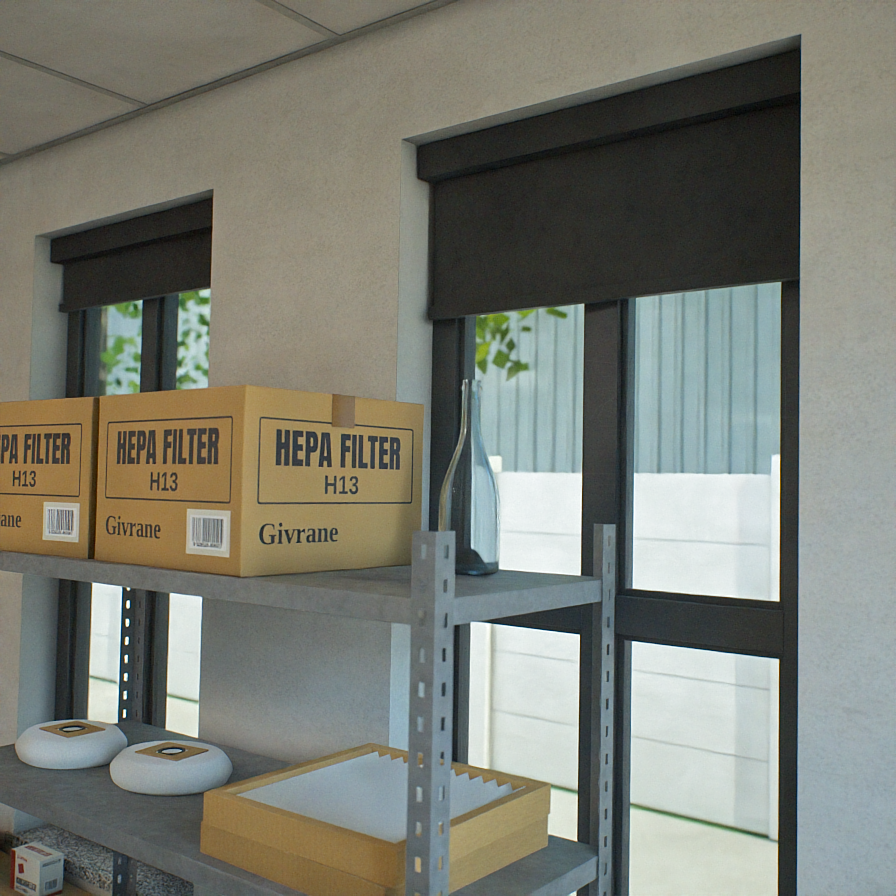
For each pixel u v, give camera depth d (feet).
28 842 8.049
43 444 5.656
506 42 5.456
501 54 5.473
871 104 4.246
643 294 5.100
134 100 7.277
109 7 5.830
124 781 5.543
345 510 5.026
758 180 4.777
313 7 5.805
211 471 4.690
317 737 6.117
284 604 4.281
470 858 4.373
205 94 7.078
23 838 8.127
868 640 4.160
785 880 4.651
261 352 6.590
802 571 4.341
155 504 4.971
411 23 5.893
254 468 4.588
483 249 5.778
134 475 5.103
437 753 3.761
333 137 6.258
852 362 4.249
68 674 8.439
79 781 5.734
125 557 5.124
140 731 6.896
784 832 4.663
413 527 5.424
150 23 6.022
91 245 8.119
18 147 8.382
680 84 4.937
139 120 7.564
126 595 7.212
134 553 5.073
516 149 5.536
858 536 4.203
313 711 6.148
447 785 3.807
